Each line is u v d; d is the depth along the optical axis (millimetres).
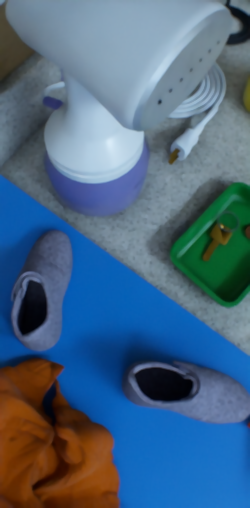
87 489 340
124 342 407
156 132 506
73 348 406
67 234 448
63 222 453
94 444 330
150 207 470
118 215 467
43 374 385
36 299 419
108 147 372
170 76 222
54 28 238
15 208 461
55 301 386
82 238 446
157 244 454
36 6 242
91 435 334
